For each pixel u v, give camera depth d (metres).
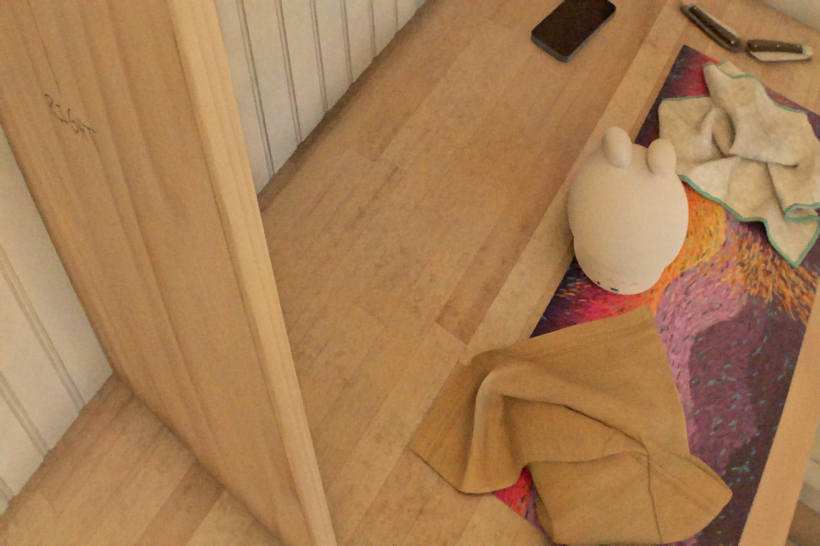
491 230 0.785
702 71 0.904
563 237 0.775
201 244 0.360
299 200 0.823
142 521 0.632
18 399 0.616
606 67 0.915
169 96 0.296
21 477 0.647
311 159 0.855
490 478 0.635
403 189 0.822
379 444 0.663
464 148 0.851
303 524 0.531
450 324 0.726
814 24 0.947
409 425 0.671
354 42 0.892
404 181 0.829
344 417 0.679
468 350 0.710
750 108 0.833
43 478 0.657
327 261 0.775
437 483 0.640
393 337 0.722
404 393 0.689
